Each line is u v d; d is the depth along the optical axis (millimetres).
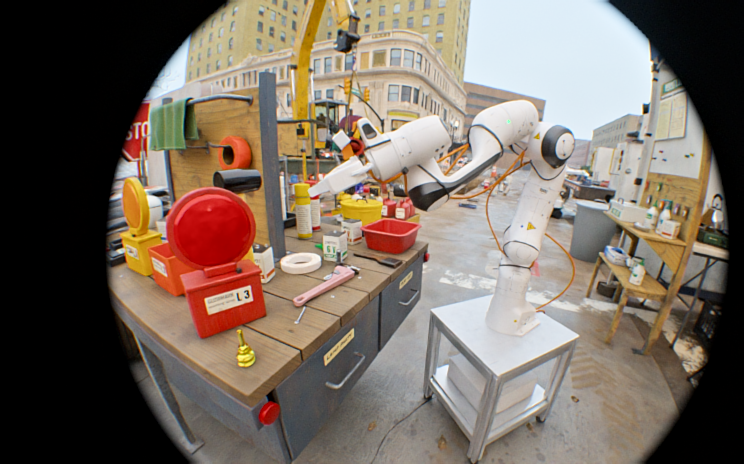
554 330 1001
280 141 4228
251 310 621
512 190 10306
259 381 464
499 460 956
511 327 958
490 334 960
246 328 602
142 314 588
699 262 2028
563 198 9130
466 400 1057
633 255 2079
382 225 1311
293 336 595
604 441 1011
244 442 927
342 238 1000
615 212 1862
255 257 782
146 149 1661
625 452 943
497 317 976
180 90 1324
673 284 1393
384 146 532
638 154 3946
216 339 553
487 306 1143
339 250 942
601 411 1166
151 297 666
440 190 612
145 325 560
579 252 3208
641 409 1155
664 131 1630
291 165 4314
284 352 544
